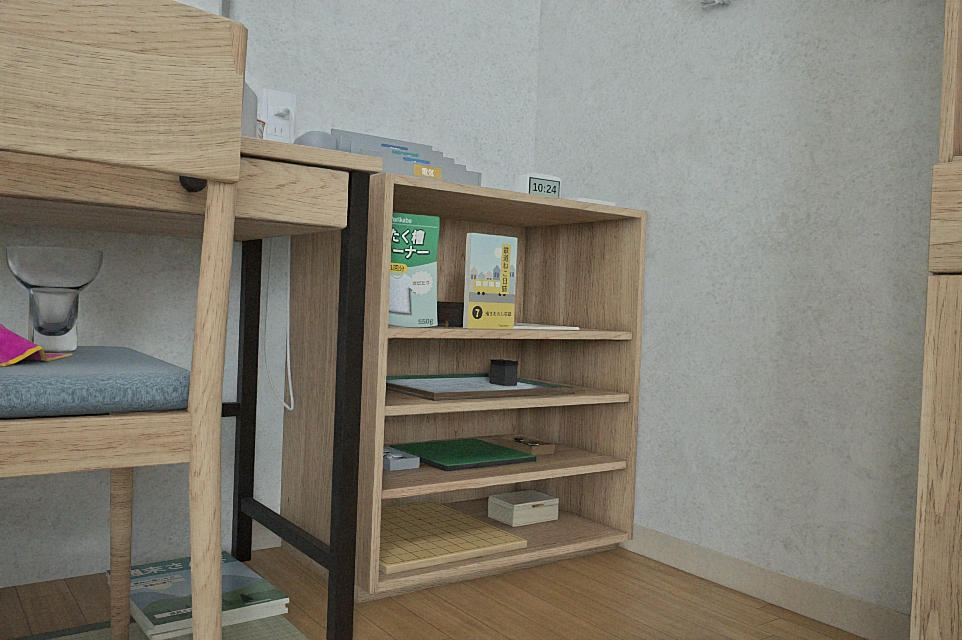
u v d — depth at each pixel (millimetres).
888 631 1242
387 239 1300
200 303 790
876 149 1286
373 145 1520
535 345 1919
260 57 1569
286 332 1621
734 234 1503
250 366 1516
